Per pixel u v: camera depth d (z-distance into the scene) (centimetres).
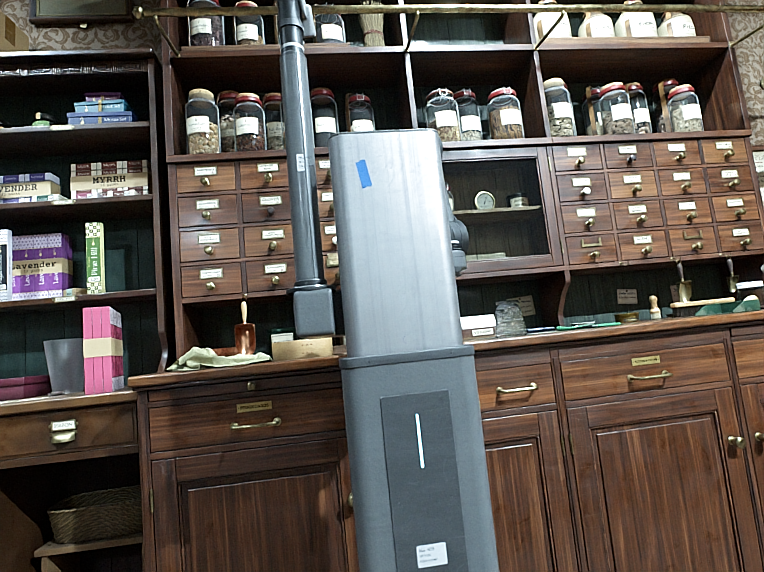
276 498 109.7
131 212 157.0
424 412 72.9
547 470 117.9
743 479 124.0
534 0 189.1
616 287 182.2
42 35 169.7
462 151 158.0
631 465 121.2
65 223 160.7
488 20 190.2
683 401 124.7
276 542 108.5
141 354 158.5
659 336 126.2
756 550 122.0
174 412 109.0
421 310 76.5
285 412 112.0
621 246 160.8
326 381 113.9
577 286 180.3
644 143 167.0
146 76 161.3
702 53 177.7
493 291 175.9
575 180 161.8
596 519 117.9
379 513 70.5
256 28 160.9
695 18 189.1
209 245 144.0
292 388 112.9
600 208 161.6
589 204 162.1
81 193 147.4
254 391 111.8
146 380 106.7
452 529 71.2
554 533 116.2
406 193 78.7
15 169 160.9
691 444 123.9
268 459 110.2
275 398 112.1
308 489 110.8
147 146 163.2
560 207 160.2
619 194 163.2
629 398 123.0
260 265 145.1
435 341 76.2
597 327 128.9
